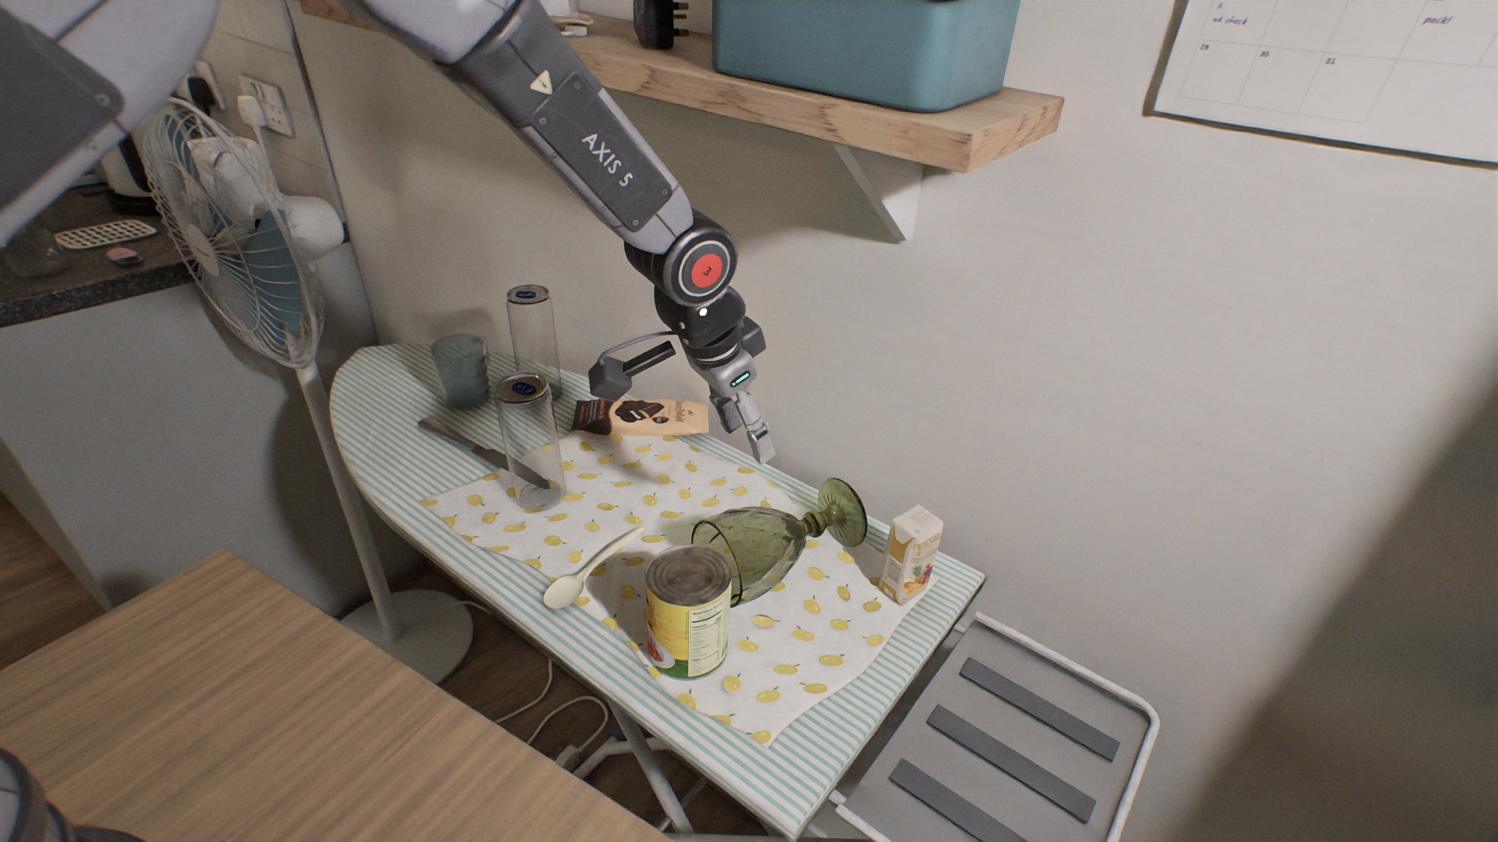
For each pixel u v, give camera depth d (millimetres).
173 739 595
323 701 626
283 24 1307
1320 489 640
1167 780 866
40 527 1664
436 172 1237
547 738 1592
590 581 796
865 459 936
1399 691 673
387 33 350
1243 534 694
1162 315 656
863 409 904
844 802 647
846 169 782
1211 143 582
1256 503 676
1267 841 821
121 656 654
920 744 691
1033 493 811
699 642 673
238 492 1529
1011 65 644
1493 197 506
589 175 421
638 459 973
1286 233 578
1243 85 550
